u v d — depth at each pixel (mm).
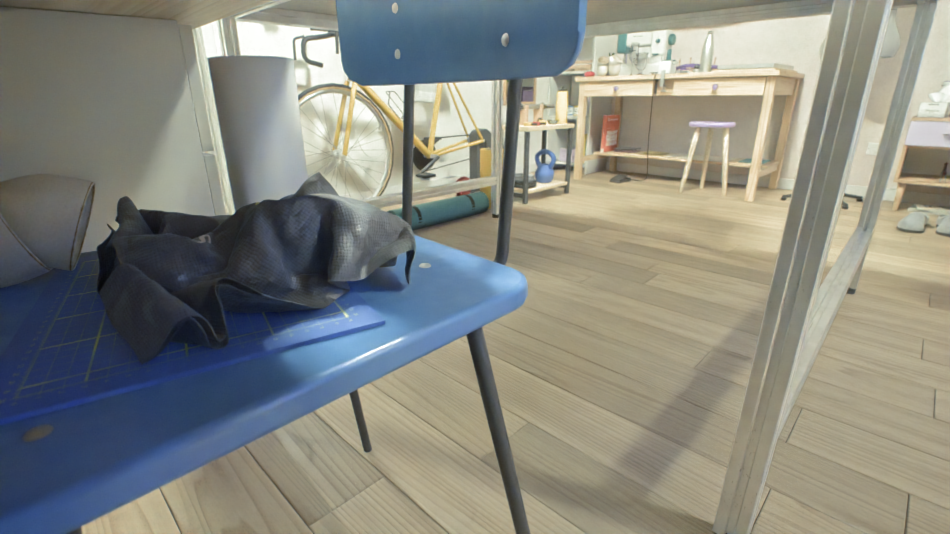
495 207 2437
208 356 278
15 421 227
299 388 256
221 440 228
